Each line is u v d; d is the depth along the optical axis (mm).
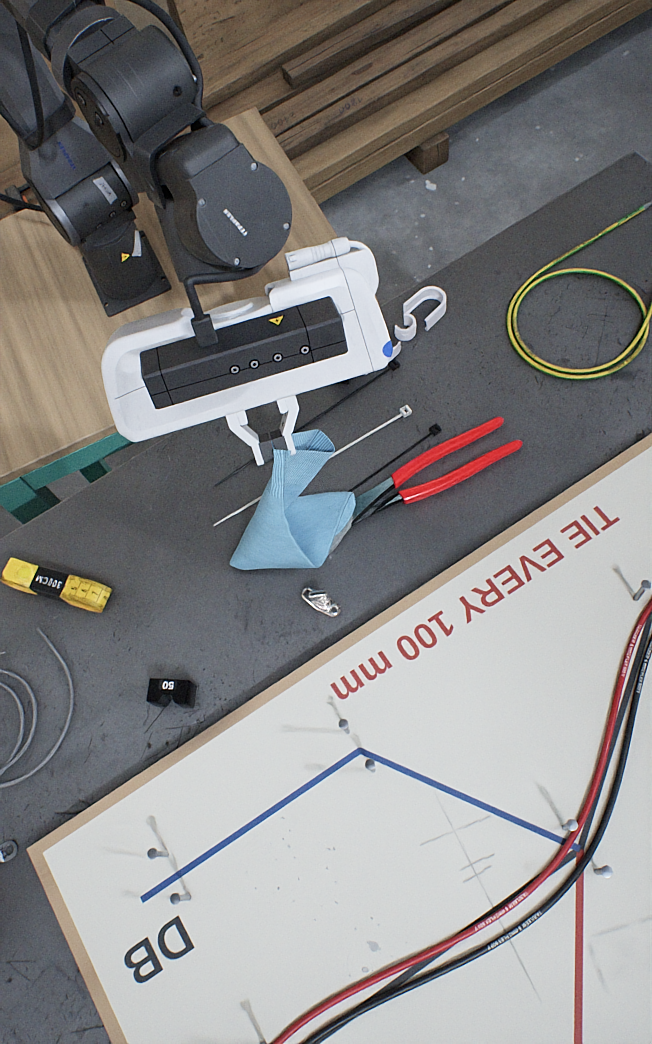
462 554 675
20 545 732
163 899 585
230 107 1966
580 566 641
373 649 637
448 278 785
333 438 733
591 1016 525
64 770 647
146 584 701
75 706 667
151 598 695
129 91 463
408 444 721
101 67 463
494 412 722
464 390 735
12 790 647
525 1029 527
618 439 697
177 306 895
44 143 736
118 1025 558
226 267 520
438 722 609
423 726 609
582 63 2097
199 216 450
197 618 683
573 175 1959
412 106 1890
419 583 670
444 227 1948
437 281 785
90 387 867
